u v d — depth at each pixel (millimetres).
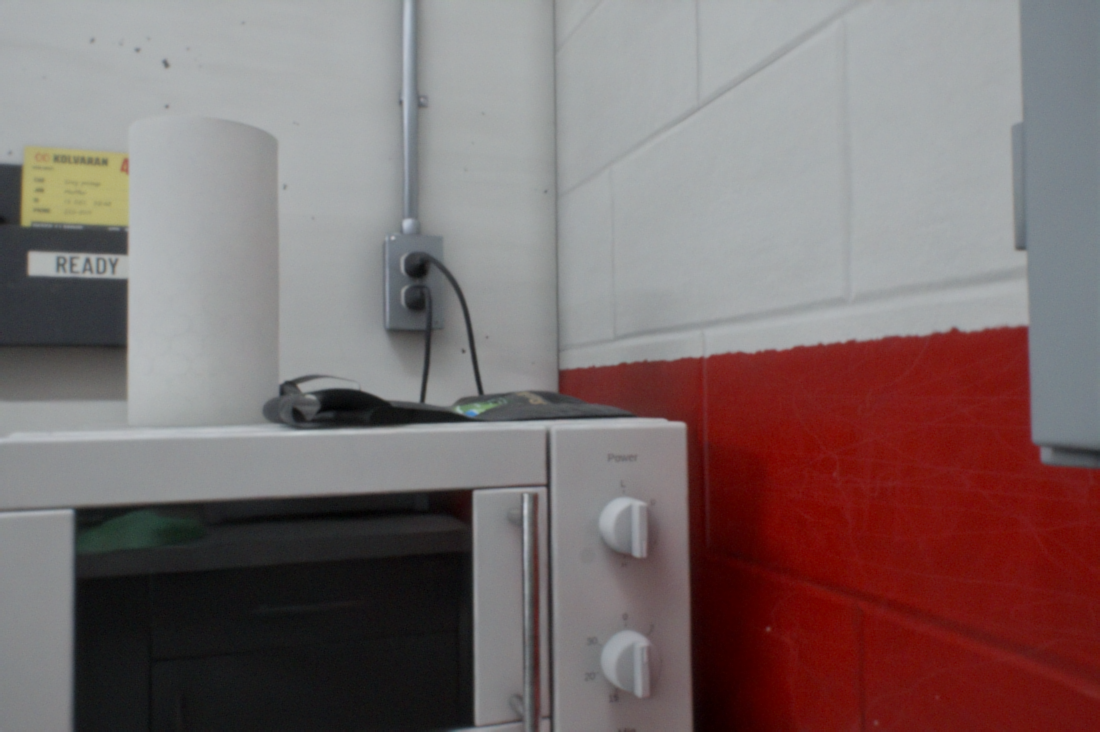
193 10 989
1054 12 316
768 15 665
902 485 527
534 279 1115
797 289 629
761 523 674
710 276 750
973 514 475
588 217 1024
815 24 609
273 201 672
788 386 640
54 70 940
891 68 536
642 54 881
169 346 616
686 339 791
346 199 1039
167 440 522
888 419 539
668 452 634
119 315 910
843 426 580
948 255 492
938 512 500
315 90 1032
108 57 958
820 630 604
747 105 693
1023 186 329
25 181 920
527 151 1118
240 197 638
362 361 1038
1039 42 322
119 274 911
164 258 619
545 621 598
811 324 614
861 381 563
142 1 972
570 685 602
